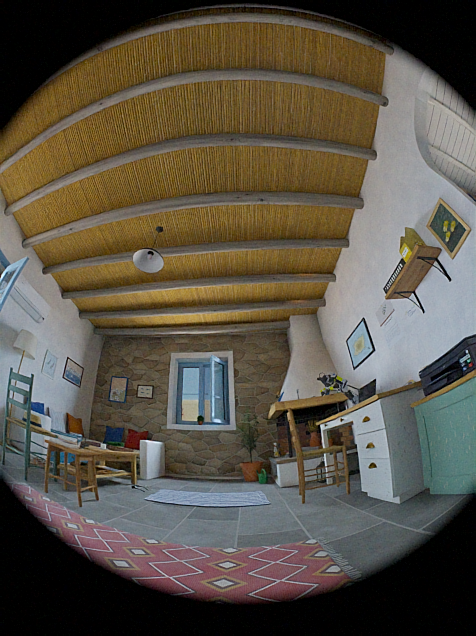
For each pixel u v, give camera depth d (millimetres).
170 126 1412
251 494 1695
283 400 2701
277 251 2722
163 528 737
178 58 879
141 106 1189
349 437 2344
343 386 2014
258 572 353
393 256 1659
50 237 1935
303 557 427
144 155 1499
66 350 2918
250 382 3771
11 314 1728
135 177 1762
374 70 869
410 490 682
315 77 1007
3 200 1336
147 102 1180
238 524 904
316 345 3558
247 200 1987
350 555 352
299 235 2527
